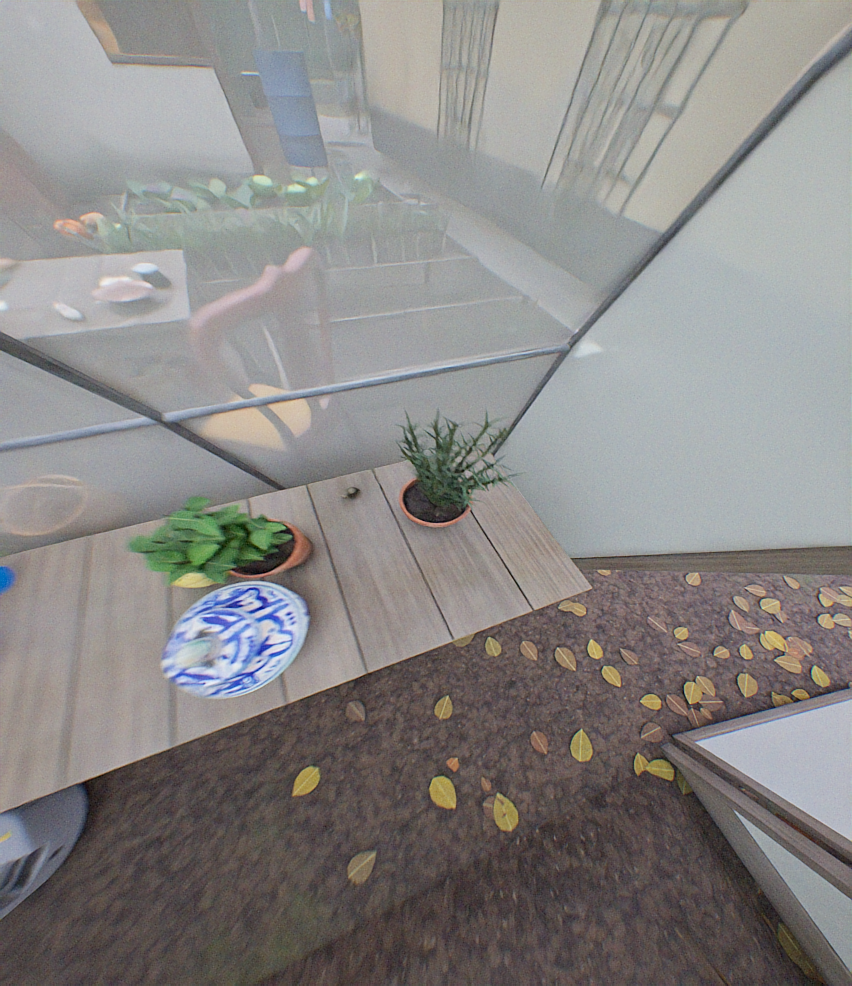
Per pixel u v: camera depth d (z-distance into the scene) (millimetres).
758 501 414
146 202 207
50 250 221
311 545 550
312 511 601
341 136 198
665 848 765
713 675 1049
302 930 721
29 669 441
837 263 274
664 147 276
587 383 600
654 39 199
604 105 229
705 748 872
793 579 1253
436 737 927
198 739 902
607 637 1102
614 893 722
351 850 794
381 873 775
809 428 337
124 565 528
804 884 646
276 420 544
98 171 187
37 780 379
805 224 281
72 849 776
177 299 282
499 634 1093
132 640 466
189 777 857
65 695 426
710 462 450
